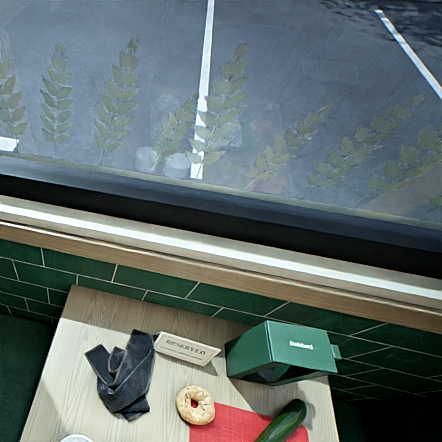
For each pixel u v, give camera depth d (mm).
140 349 578
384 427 733
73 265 589
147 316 621
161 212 455
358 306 446
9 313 995
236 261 452
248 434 500
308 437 496
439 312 417
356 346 565
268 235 437
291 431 470
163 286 565
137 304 637
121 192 451
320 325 535
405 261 410
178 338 528
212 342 589
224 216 428
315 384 544
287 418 479
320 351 433
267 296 489
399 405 709
